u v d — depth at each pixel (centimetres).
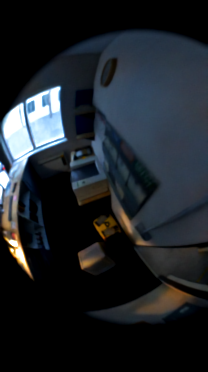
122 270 107.7
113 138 60.8
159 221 44.3
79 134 112.7
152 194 42.7
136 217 70.6
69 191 173.3
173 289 62.6
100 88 62.6
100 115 77.9
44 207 124.6
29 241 39.0
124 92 35.1
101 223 103.4
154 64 15.3
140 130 36.0
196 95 13.6
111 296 59.2
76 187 86.1
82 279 69.0
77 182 89.9
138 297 64.8
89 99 94.9
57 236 105.1
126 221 105.7
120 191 77.8
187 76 11.7
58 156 140.9
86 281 69.1
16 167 59.3
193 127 18.6
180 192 28.7
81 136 110.4
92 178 99.0
